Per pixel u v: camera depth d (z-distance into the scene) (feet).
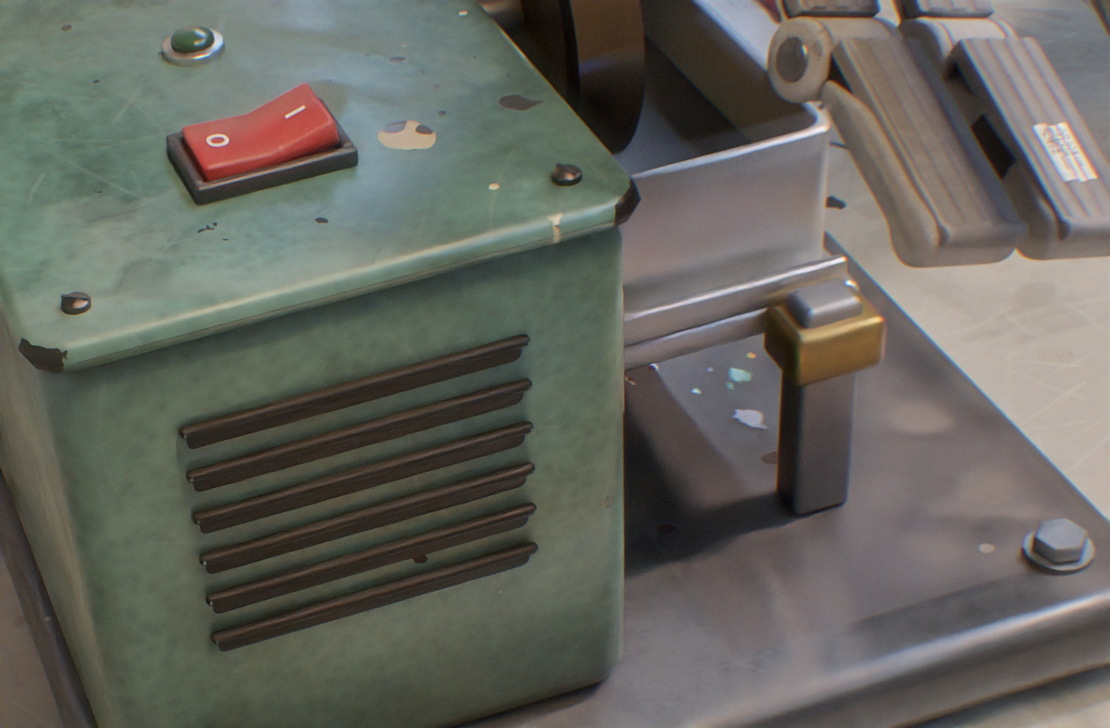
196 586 1.579
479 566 1.634
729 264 1.815
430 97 1.610
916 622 1.794
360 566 1.611
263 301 1.448
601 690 1.772
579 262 1.514
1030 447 1.944
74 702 1.827
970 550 1.851
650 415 2.024
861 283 2.142
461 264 1.476
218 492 1.537
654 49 2.041
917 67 1.420
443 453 1.563
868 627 1.795
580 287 1.527
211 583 1.582
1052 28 2.650
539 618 1.697
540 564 1.665
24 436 1.695
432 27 1.687
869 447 1.961
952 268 2.313
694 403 2.031
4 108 1.659
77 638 1.727
